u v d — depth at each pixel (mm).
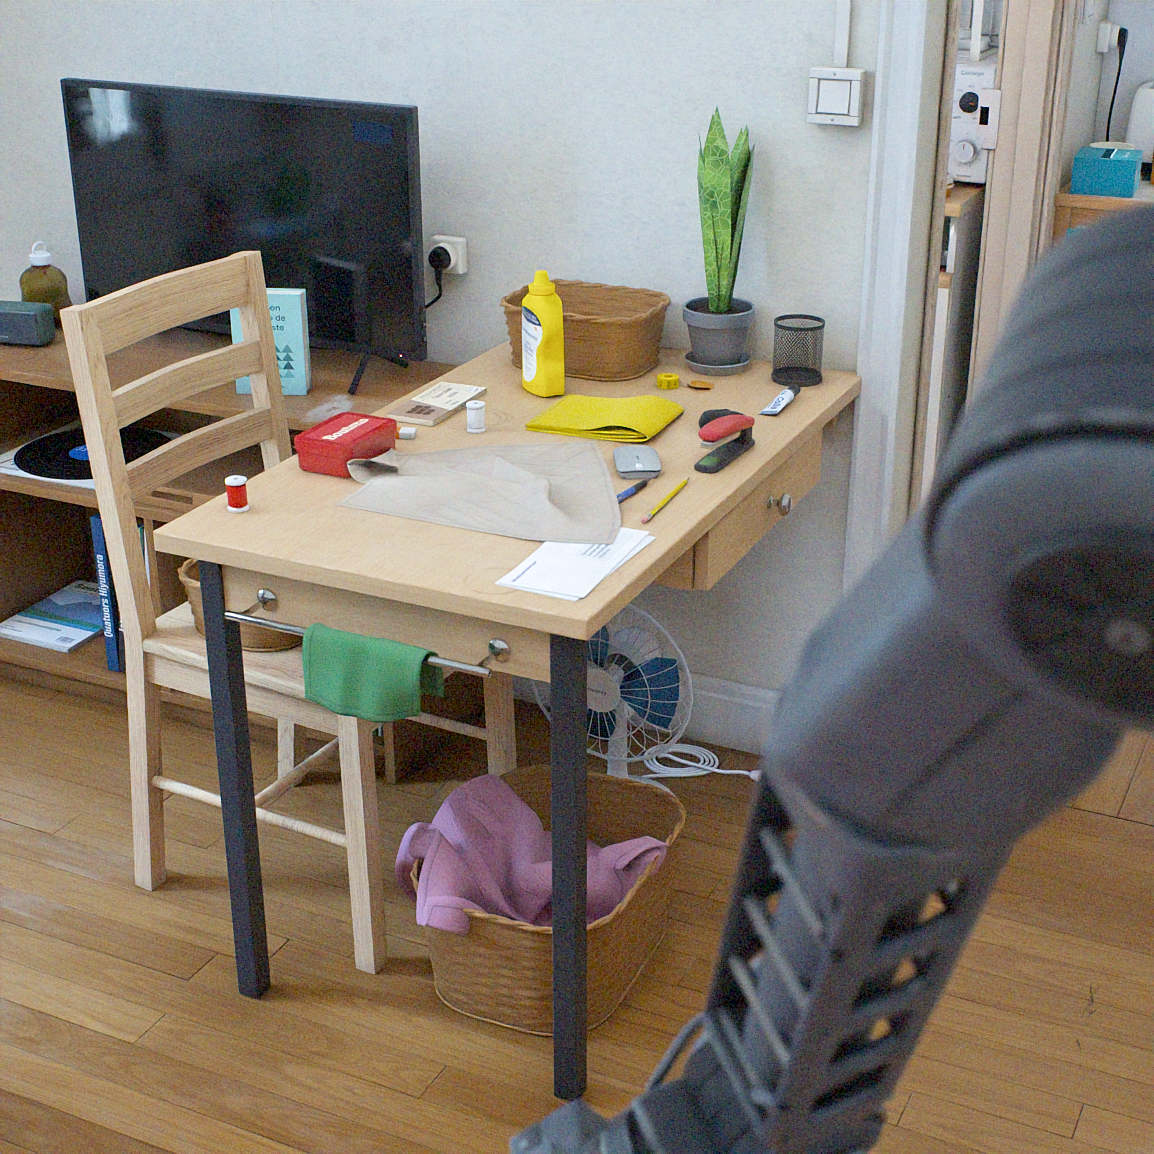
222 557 2241
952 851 589
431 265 3115
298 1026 2525
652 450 2492
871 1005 710
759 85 2797
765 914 736
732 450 2532
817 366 2927
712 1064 861
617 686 2866
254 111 3014
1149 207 460
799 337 2877
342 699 2180
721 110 2839
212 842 2969
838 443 2961
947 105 2781
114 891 2837
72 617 3590
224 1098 2386
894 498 2969
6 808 3070
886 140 2729
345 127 2947
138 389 2595
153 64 3288
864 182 2779
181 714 3348
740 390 2814
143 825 2789
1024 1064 2448
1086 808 3066
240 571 2297
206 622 2350
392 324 3049
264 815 2656
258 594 2293
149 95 3098
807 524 3041
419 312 3019
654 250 2980
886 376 2869
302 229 3059
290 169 3025
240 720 2411
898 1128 2331
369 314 3062
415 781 3152
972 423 447
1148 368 416
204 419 3511
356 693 2174
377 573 2152
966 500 440
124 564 2597
